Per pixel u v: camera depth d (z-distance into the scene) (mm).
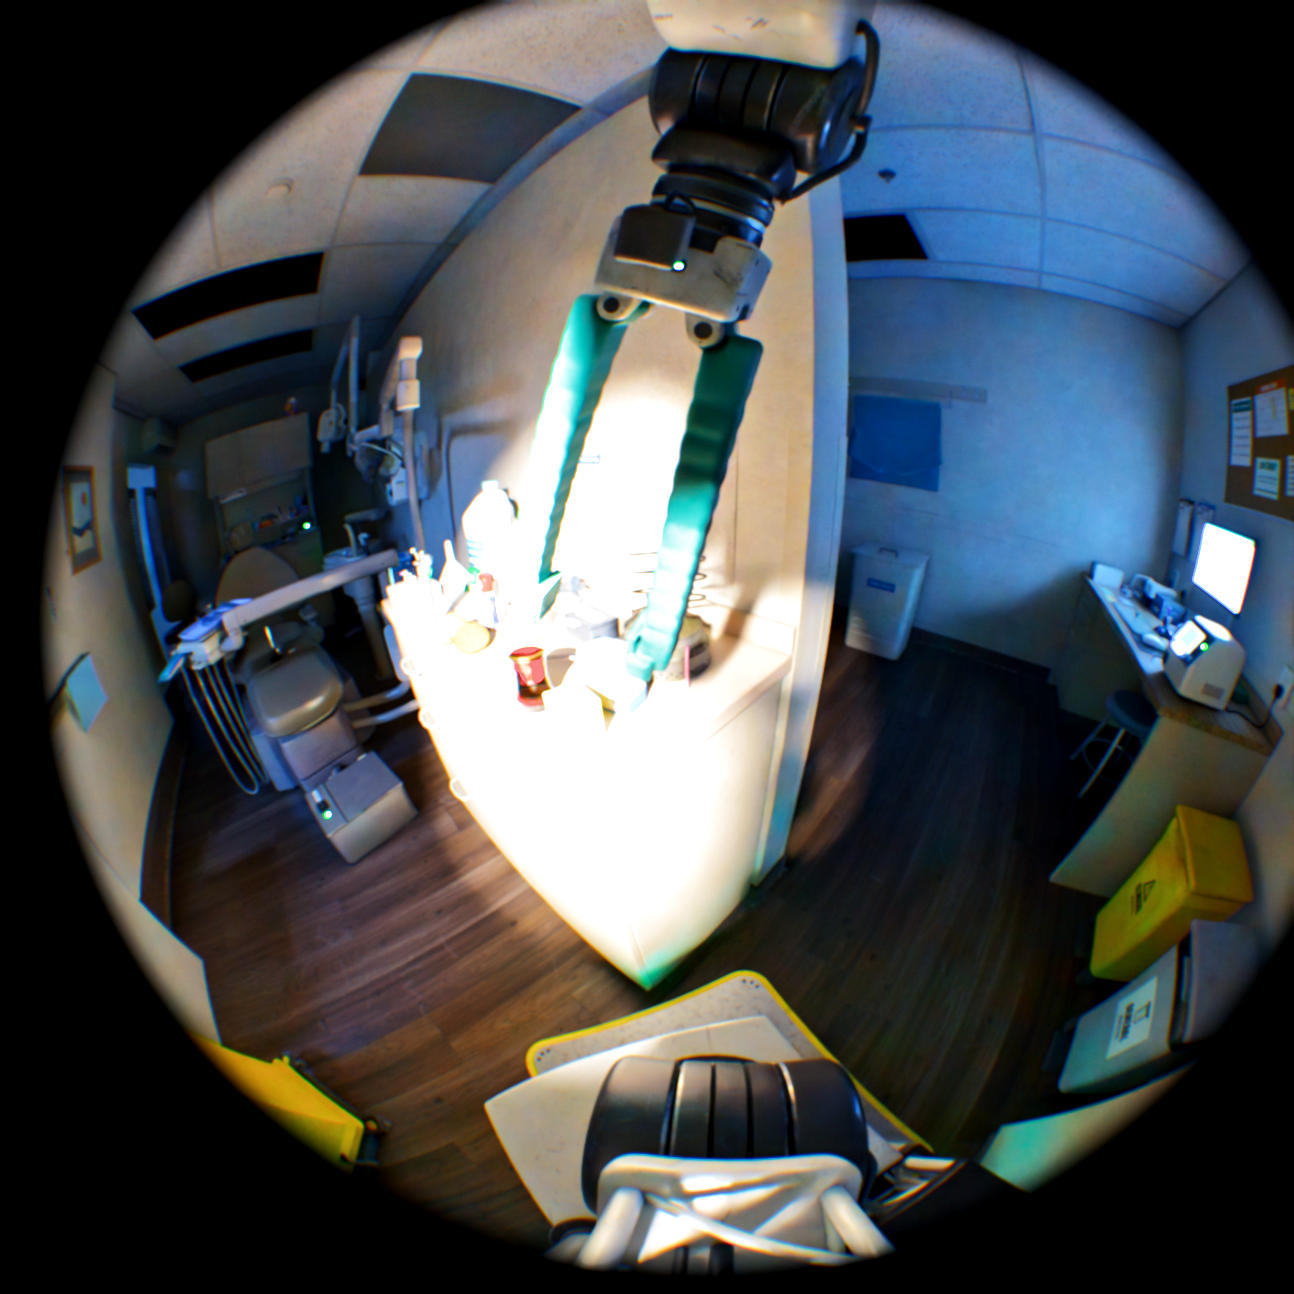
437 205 830
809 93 61
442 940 805
